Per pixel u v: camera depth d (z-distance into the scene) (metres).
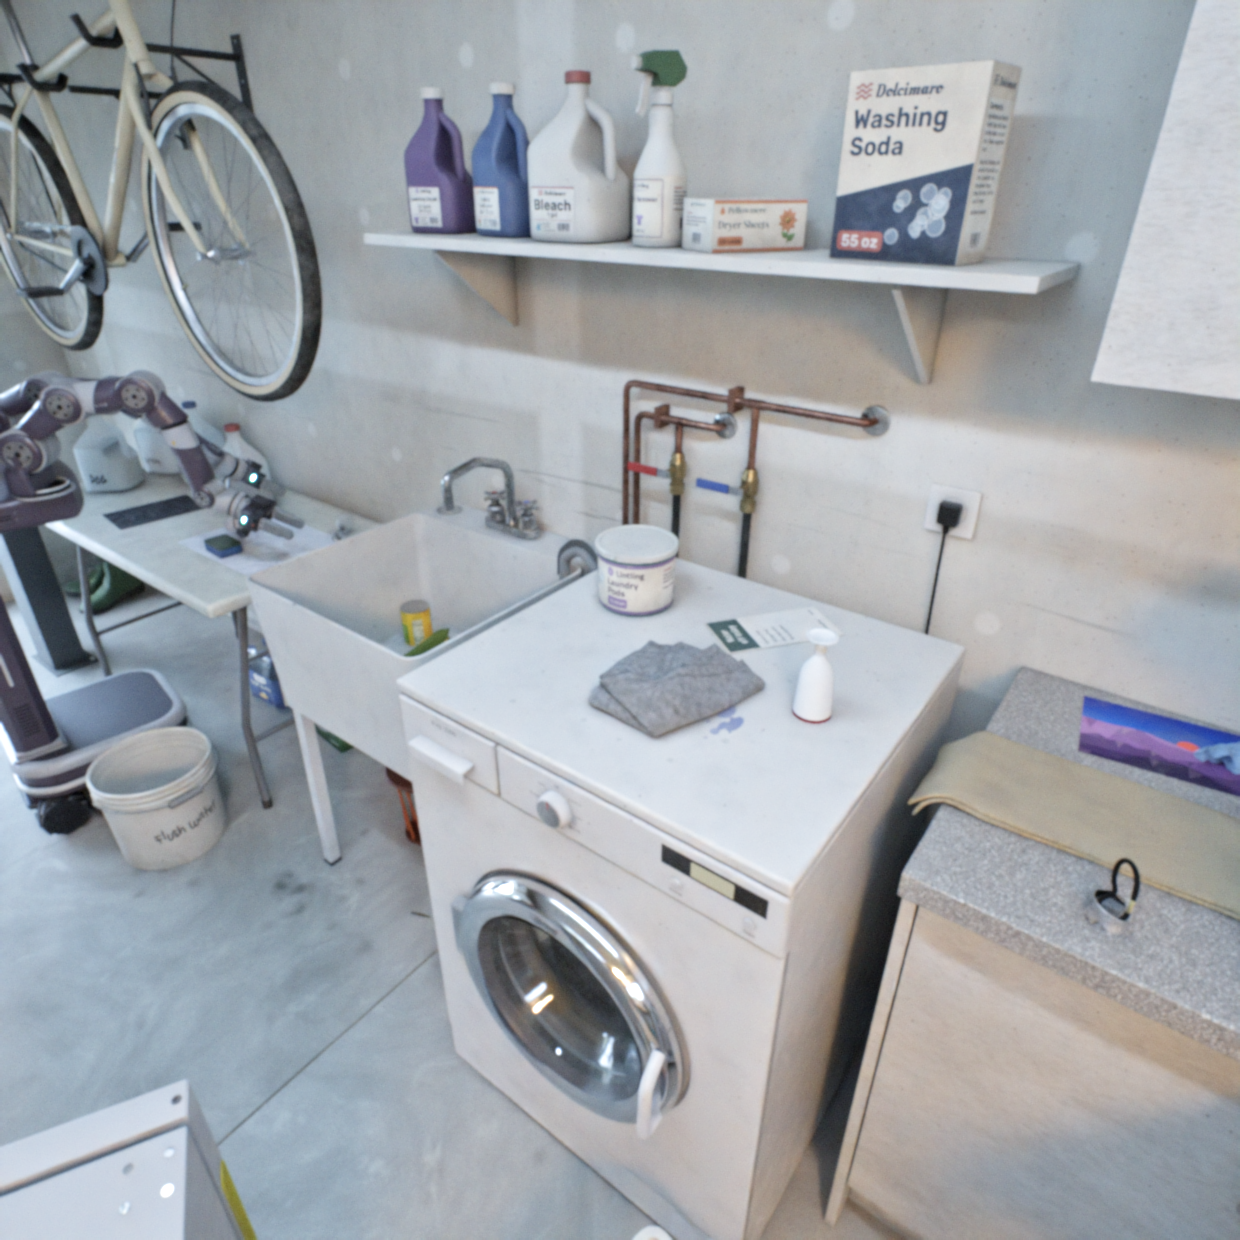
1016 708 1.287
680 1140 1.255
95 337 2.420
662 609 1.437
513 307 1.781
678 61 1.239
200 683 2.963
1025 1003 0.991
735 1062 1.083
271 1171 1.509
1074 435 1.220
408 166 1.591
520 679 1.247
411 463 2.247
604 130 1.357
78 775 2.236
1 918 2.021
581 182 1.352
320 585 1.923
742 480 1.556
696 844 0.956
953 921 0.961
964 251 1.070
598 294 1.650
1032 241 1.158
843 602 1.575
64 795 2.249
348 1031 1.758
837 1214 1.410
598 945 1.124
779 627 1.390
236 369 1.986
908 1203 1.277
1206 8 0.737
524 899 1.186
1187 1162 0.937
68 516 1.974
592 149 1.384
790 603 1.474
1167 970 0.861
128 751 2.239
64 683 2.959
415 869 2.170
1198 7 0.740
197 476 1.958
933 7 1.124
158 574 2.093
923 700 1.202
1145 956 0.876
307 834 2.284
